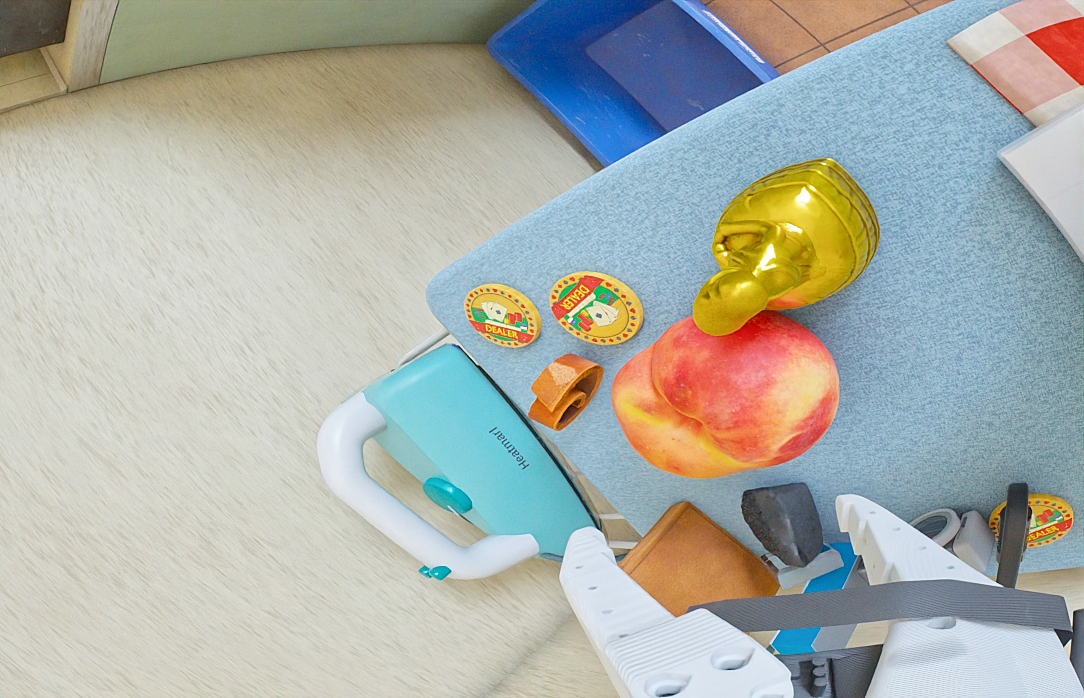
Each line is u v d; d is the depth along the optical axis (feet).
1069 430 0.551
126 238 1.376
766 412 0.595
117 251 1.352
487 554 1.307
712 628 0.239
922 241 0.554
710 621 0.247
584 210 0.820
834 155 0.547
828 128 0.525
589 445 1.219
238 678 1.185
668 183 0.710
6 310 1.107
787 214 0.492
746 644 0.215
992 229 0.482
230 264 1.570
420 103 2.252
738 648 0.216
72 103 1.279
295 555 1.434
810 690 0.198
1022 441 0.615
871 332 0.684
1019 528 0.521
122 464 1.231
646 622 0.300
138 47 1.264
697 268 0.784
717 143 0.625
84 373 1.228
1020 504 0.539
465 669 1.583
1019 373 0.567
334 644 1.390
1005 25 0.285
